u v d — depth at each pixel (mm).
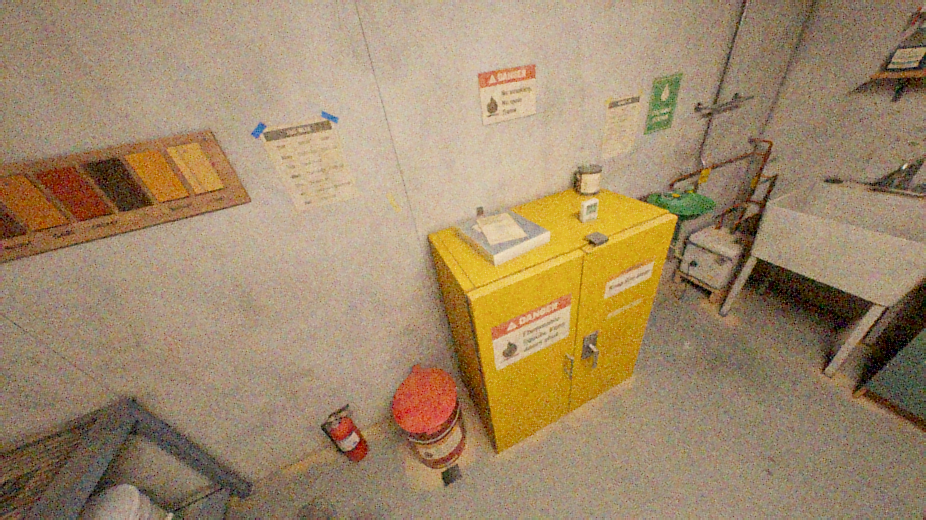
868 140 1513
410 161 1065
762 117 1816
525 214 1259
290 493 1428
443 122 1049
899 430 1307
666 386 1617
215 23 719
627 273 1119
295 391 1327
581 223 1123
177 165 795
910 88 1356
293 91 840
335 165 970
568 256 960
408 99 969
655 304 2134
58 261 802
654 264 1171
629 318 1296
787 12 1491
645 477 1290
